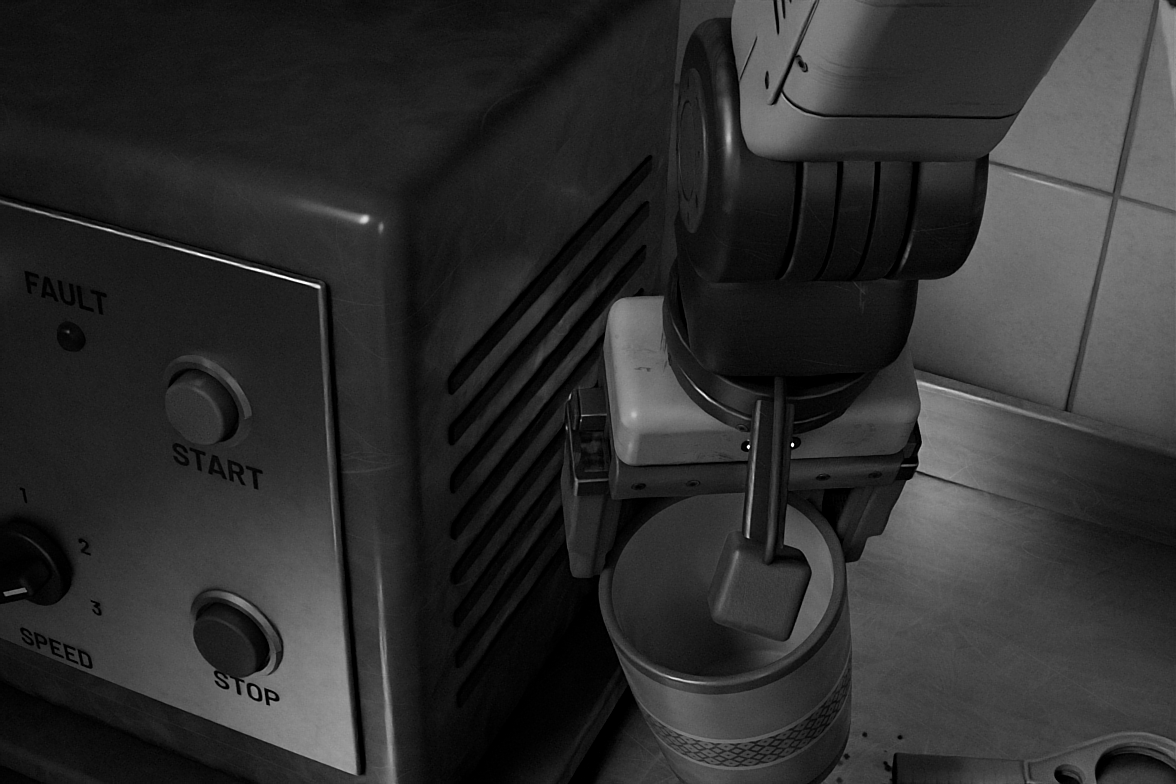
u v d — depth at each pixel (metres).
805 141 0.425
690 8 0.953
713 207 0.467
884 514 0.669
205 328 0.608
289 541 0.657
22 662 0.774
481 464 0.693
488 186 0.622
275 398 0.617
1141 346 0.988
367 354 0.598
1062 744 0.890
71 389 0.649
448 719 0.736
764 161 0.460
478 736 0.777
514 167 0.639
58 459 0.676
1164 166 0.921
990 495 1.032
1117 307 0.979
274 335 0.600
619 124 0.726
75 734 0.785
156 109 0.601
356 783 0.738
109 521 0.687
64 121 0.593
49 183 0.599
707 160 0.470
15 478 0.692
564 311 0.726
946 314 1.017
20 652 0.770
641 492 0.606
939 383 1.004
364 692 0.701
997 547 0.998
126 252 0.599
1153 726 0.906
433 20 0.669
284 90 0.617
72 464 0.674
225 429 0.620
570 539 0.650
